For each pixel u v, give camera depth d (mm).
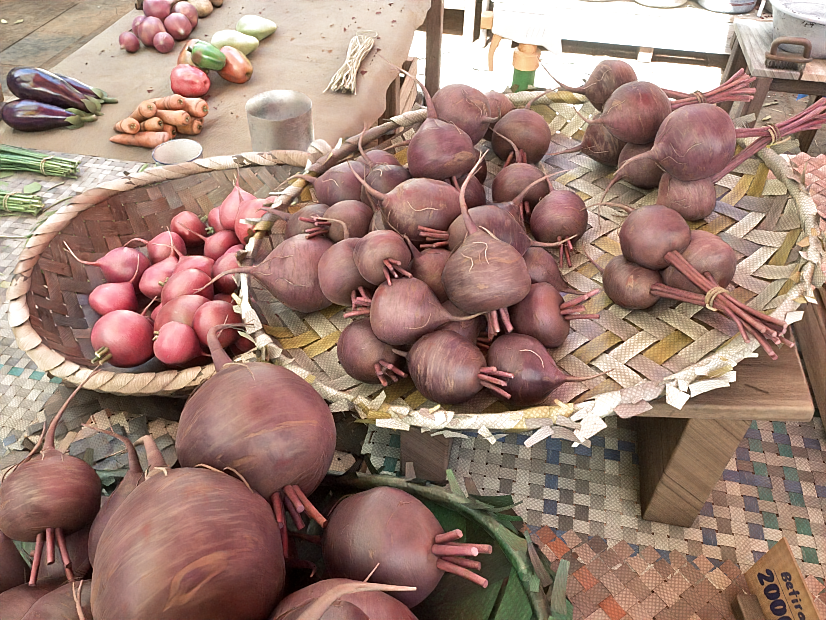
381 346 480
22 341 657
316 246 559
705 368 415
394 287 457
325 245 565
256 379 374
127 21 1580
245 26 1466
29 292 732
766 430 631
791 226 530
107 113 1255
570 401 468
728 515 565
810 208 512
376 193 513
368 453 606
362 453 608
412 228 517
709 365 415
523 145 670
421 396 494
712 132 513
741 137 551
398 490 366
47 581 392
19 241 946
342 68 1364
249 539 308
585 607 508
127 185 863
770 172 803
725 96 637
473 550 328
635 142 596
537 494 577
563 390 473
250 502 325
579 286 552
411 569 339
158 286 751
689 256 483
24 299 709
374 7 1672
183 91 1277
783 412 435
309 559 437
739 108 1995
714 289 447
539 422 407
